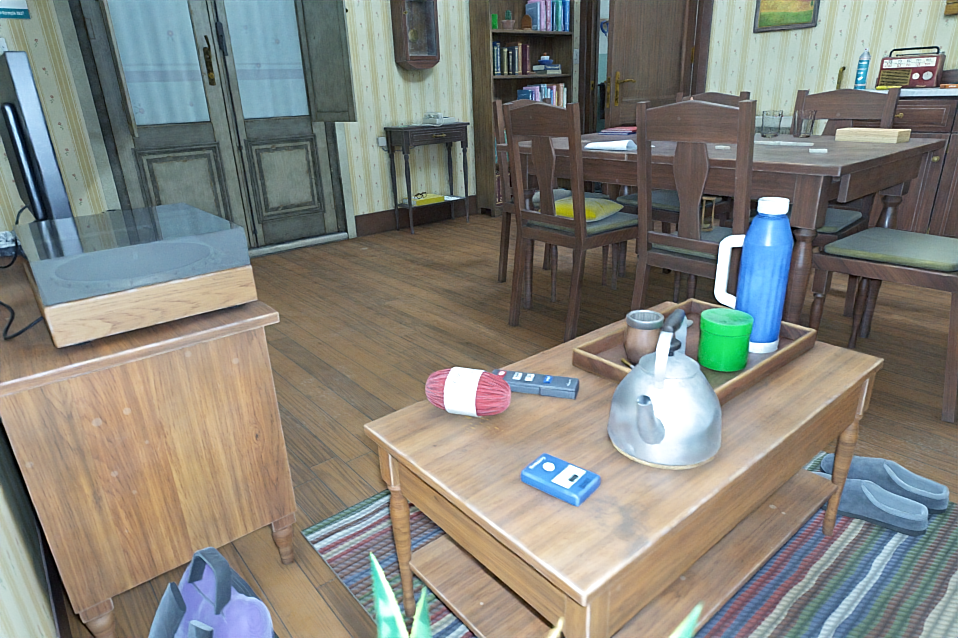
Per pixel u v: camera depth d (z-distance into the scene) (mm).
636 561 741
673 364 895
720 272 1284
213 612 848
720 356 1163
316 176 4151
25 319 1166
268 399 1196
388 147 4356
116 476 1048
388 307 2946
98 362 975
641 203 2000
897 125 3082
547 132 2196
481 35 4480
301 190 4105
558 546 754
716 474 879
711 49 4232
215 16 3502
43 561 1166
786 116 3955
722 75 4220
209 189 3727
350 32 3990
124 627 1207
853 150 1894
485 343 2482
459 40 4540
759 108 4084
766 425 997
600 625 734
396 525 1105
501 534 786
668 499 830
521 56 4671
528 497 846
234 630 817
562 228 2379
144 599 1273
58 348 1019
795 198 1755
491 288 3163
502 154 2981
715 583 1070
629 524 786
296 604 1244
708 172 1791
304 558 1367
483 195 4946
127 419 1036
